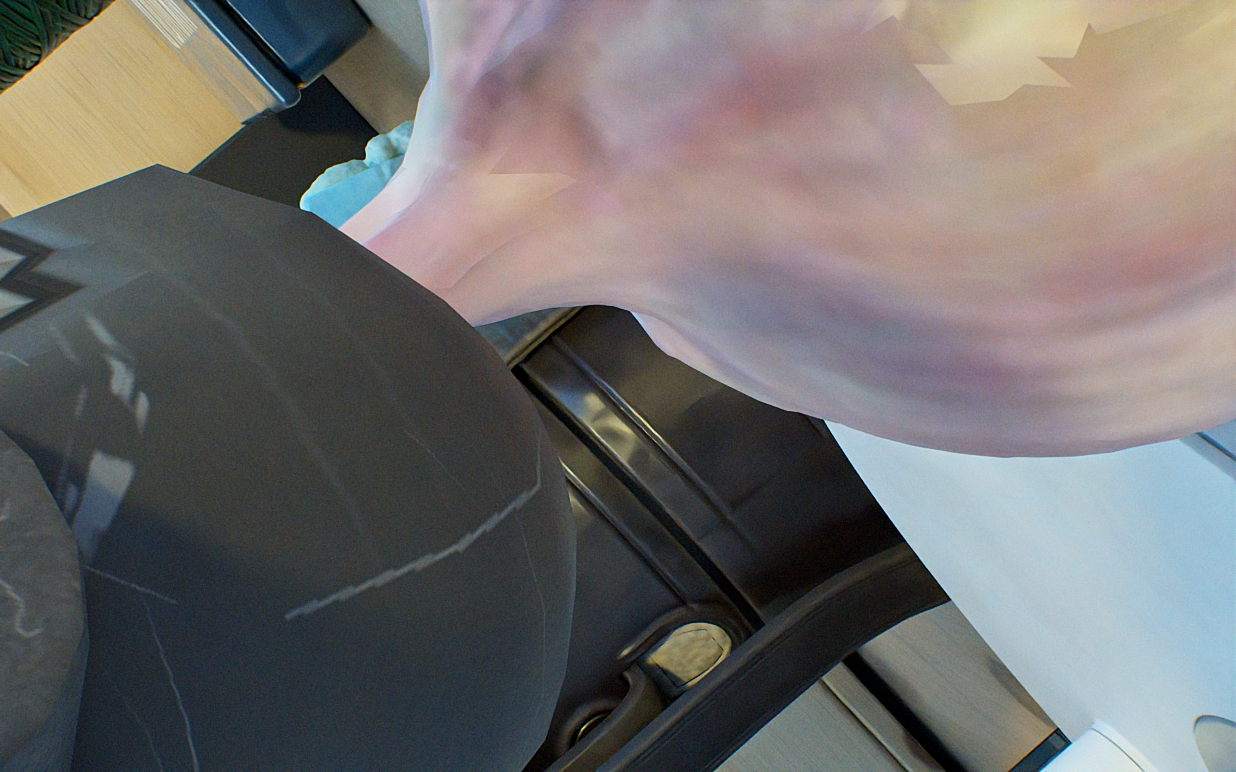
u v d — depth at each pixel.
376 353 0.085
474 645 0.085
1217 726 0.252
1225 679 0.234
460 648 0.084
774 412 0.369
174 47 0.540
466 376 0.088
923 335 0.129
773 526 0.371
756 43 0.122
